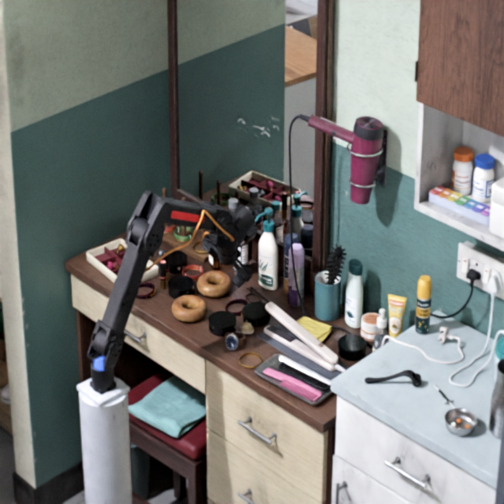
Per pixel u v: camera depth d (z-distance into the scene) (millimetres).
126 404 3613
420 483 3266
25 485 4404
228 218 3692
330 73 3762
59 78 3997
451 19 3170
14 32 3828
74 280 4216
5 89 3873
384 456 3386
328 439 3557
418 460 3299
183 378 3928
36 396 4279
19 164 3975
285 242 3981
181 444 3993
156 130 4350
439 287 3708
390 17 3576
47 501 4436
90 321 4330
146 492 4498
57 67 3980
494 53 3104
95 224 4266
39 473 4380
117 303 3542
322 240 3950
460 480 3210
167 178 4446
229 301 4006
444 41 3204
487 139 3437
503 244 3260
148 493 4527
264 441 3728
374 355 3530
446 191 3423
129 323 4056
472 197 3457
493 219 3277
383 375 3454
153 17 4206
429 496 3304
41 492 4404
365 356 3763
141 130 4302
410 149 3651
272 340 3826
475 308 3631
